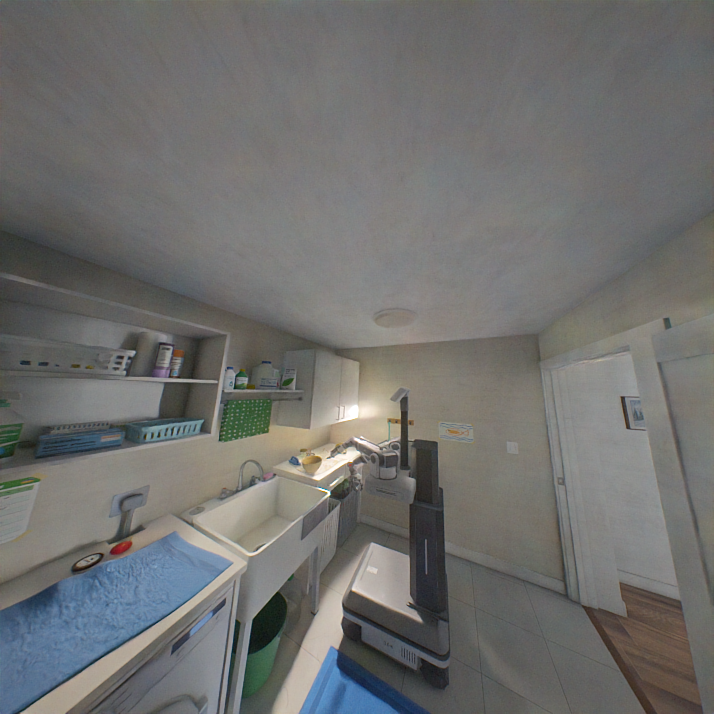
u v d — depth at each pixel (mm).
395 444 1446
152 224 630
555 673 960
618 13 263
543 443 1526
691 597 565
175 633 565
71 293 620
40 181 504
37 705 406
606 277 849
